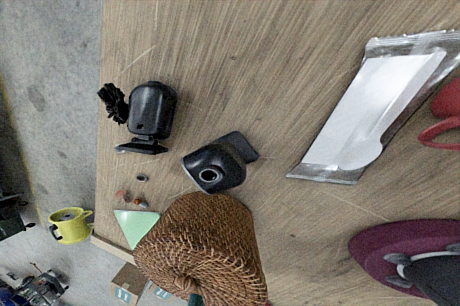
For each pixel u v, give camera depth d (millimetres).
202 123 291
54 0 935
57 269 3836
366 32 177
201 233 203
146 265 256
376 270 250
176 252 206
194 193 345
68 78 1152
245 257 186
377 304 323
